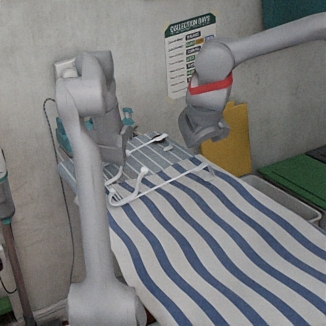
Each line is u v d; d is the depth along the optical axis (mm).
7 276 1698
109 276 677
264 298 794
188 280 854
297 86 1803
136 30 1495
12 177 1550
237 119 1710
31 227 1652
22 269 1708
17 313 1777
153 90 1603
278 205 994
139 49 1525
